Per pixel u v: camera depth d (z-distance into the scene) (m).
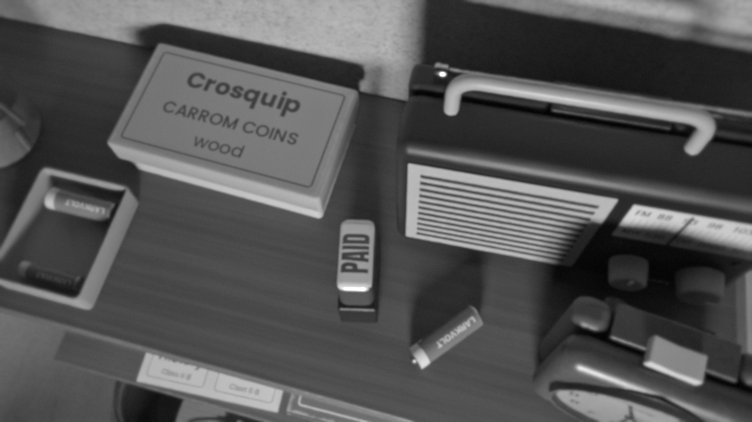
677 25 0.365
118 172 0.485
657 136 0.340
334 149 0.440
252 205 0.470
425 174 0.359
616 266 0.398
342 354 0.425
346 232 0.390
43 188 0.468
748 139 0.338
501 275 0.443
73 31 0.539
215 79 0.466
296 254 0.454
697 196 0.327
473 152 0.340
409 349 0.413
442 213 0.399
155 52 0.477
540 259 0.430
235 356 0.427
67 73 0.522
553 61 0.418
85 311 0.443
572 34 0.392
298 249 0.455
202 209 0.470
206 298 0.444
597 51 0.400
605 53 0.399
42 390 1.414
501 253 0.435
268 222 0.464
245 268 0.451
